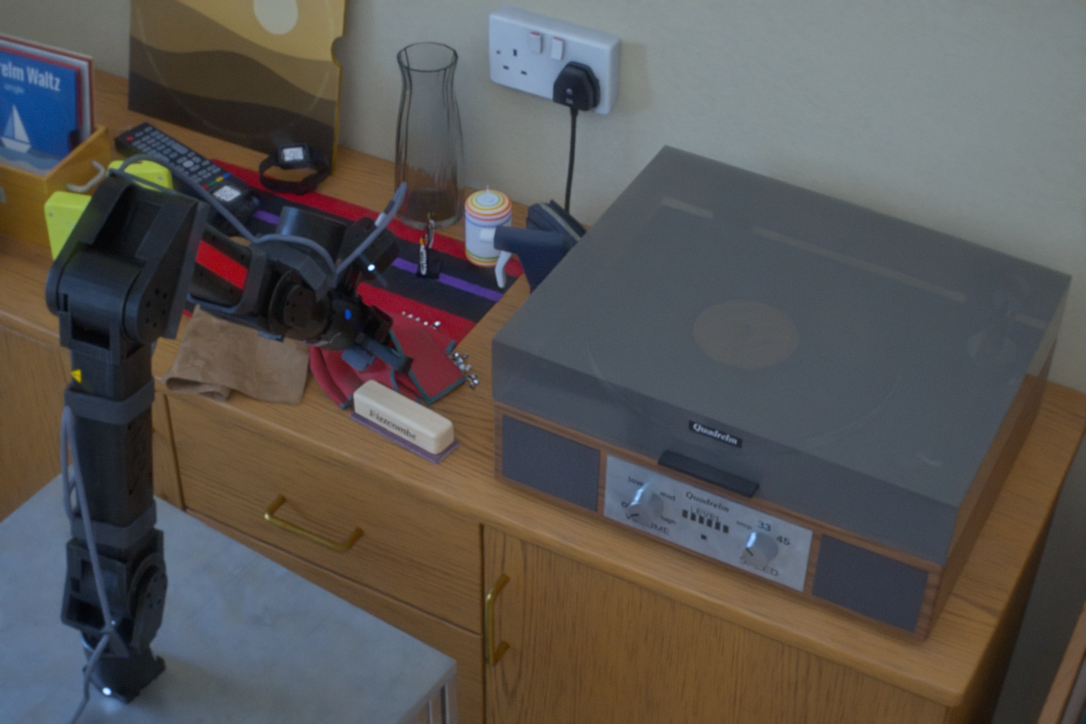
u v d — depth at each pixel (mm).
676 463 1581
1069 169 1725
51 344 1926
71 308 1346
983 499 1613
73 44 2334
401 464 1768
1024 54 1677
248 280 1520
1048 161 1732
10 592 1612
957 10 1686
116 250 1384
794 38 1798
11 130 2048
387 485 1774
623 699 1800
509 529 1722
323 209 2087
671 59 1888
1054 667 2121
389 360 1722
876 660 1585
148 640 1488
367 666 1558
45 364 1964
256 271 1528
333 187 2122
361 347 1748
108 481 1415
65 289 1343
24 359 1980
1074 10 1623
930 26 1712
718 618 1660
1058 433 1813
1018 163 1751
